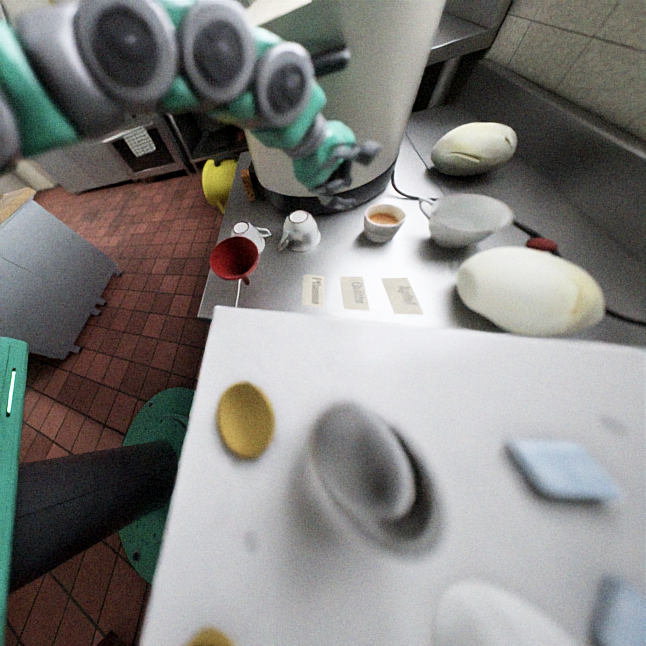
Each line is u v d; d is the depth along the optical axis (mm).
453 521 158
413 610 144
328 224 509
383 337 240
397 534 142
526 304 247
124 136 2043
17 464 357
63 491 438
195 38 168
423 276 371
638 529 134
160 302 1444
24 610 784
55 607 760
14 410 405
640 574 127
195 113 2378
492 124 398
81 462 513
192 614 175
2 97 153
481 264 287
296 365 254
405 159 545
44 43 144
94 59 155
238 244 446
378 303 371
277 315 299
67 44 147
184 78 183
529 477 157
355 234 467
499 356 200
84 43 149
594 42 335
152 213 2216
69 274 1370
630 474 146
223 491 212
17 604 800
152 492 637
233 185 758
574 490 142
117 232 2241
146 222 2150
